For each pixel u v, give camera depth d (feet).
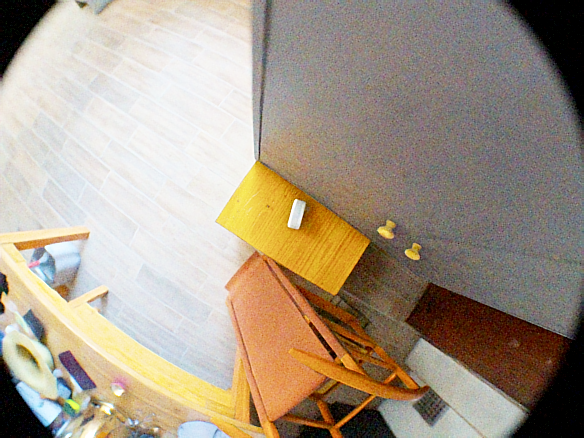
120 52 3.736
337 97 0.570
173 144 4.114
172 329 4.257
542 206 0.323
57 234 2.874
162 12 3.803
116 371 1.769
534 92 0.179
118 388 1.693
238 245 4.390
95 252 3.937
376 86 0.438
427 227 0.978
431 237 1.051
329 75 0.499
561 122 0.170
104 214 3.947
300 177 1.697
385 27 0.278
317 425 2.236
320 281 2.183
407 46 0.288
